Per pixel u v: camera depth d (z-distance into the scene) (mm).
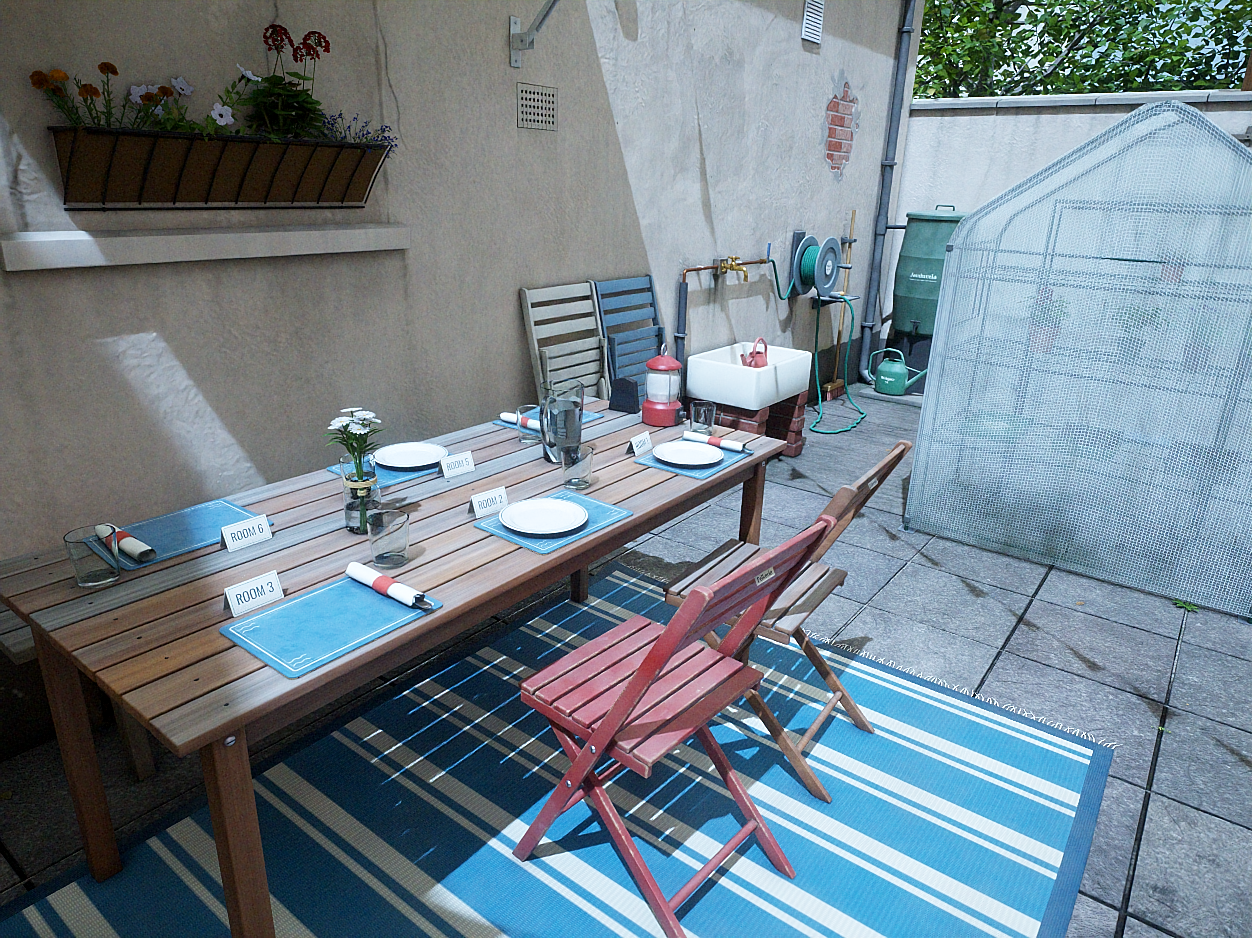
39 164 1871
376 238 2588
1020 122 5606
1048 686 2517
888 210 6108
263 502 1811
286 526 1693
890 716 2346
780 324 5090
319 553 1578
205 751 1141
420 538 1657
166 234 2096
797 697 2419
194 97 2102
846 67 5027
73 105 1873
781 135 4572
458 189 2848
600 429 2414
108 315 2055
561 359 3340
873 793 2045
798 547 1517
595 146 3362
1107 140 2951
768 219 4668
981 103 5695
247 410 2408
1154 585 3069
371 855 1813
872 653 2667
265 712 1138
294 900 1694
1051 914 1717
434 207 2783
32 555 1535
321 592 1421
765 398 4091
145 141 1910
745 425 4140
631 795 2014
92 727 2187
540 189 3166
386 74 2526
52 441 2018
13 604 1366
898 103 5636
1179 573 3303
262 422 2454
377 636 1292
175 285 2168
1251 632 2867
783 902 1727
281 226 2360
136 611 1353
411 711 2302
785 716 2332
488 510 1780
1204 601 3077
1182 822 1986
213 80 2129
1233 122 4928
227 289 2281
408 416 2895
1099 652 2713
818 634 2770
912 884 1781
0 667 2038
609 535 1727
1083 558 3409
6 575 1458
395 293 2734
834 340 5837
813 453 4643
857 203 5622
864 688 2472
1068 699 2456
